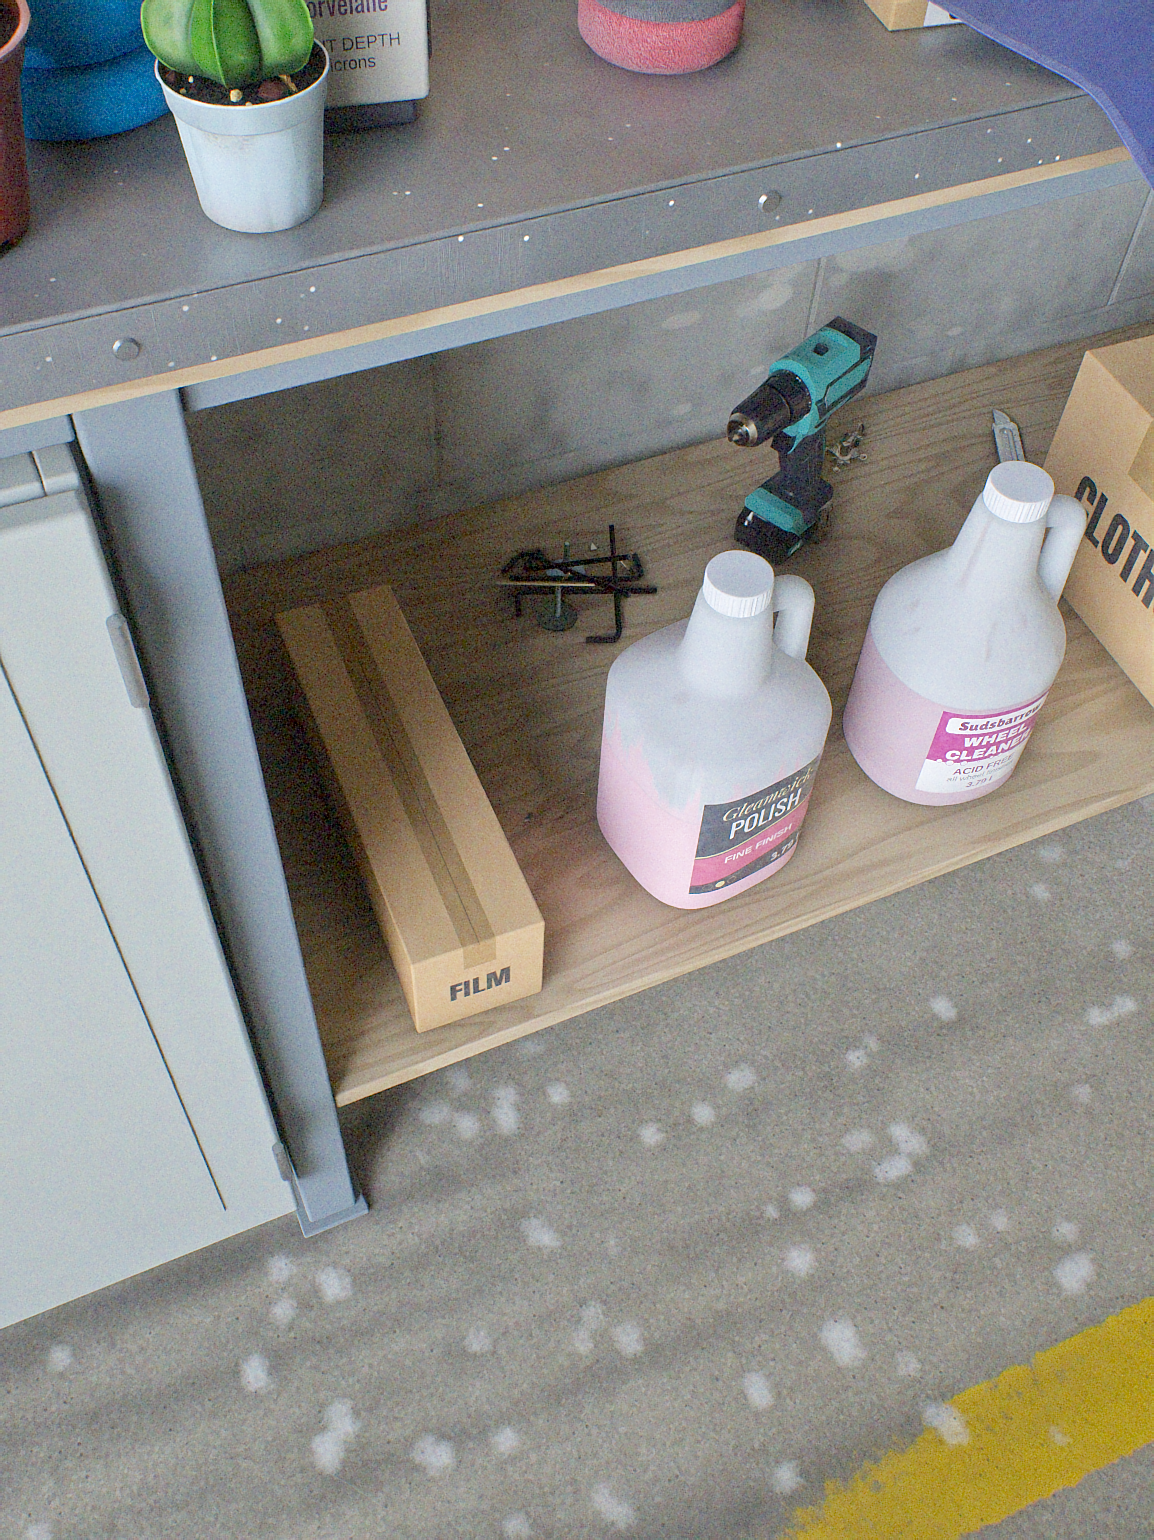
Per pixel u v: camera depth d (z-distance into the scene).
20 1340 1.137
